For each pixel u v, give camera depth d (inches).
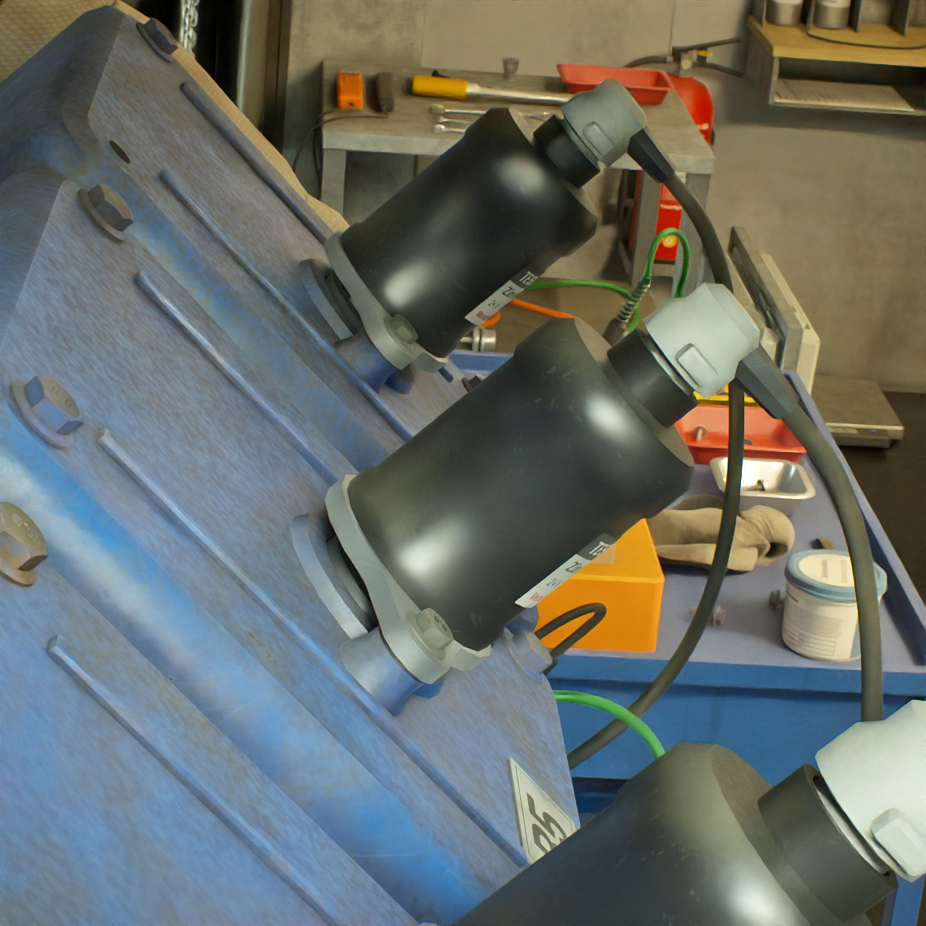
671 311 23.93
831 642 82.16
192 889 17.05
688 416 102.12
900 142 205.52
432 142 149.69
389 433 31.08
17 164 28.61
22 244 23.95
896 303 210.98
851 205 207.40
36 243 24.12
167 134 31.98
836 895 15.52
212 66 166.53
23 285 22.87
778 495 93.44
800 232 208.07
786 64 202.45
